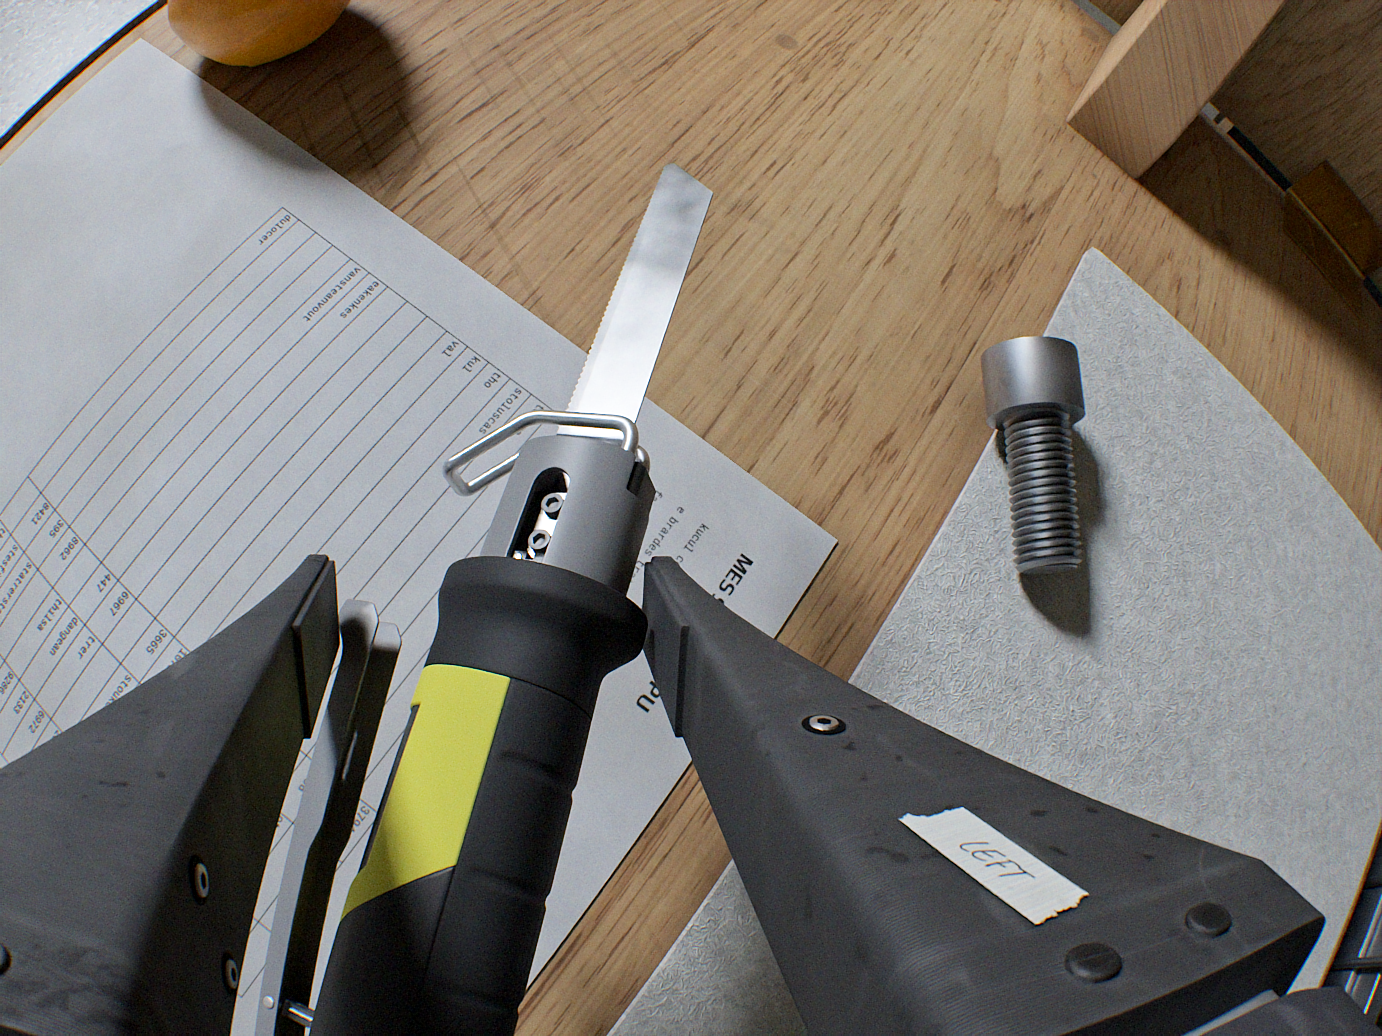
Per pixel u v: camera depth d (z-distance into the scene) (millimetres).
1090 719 253
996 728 245
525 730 130
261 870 89
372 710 152
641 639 145
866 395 275
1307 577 298
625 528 151
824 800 81
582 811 215
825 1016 71
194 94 254
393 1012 107
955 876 68
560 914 205
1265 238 370
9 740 179
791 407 267
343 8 253
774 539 251
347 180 256
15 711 182
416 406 239
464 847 120
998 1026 50
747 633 123
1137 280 327
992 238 312
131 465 213
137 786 70
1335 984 302
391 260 251
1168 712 261
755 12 324
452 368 245
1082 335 303
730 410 262
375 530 225
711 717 114
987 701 247
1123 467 288
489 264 259
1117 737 254
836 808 79
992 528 266
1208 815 253
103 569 202
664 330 179
